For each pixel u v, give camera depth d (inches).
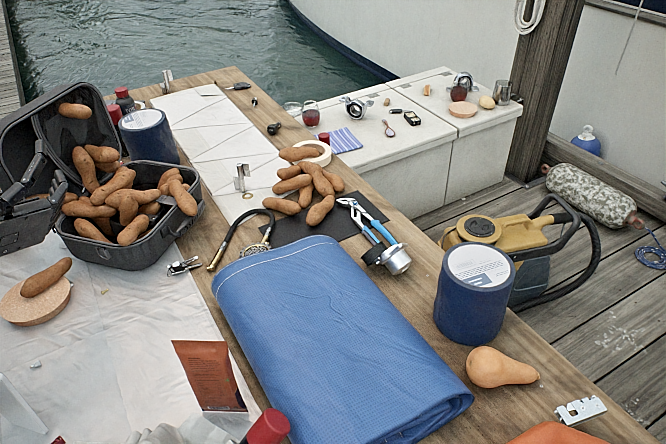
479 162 94.10
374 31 172.35
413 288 38.73
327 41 213.88
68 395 32.31
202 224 45.69
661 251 84.24
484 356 30.69
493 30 125.99
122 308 37.99
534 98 92.68
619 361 68.13
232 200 48.36
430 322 36.09
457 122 85.81
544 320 74.01
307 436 26.26
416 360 29.76
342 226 44.73
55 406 31.72
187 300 38.43
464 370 32.90
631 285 78.89
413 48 156.78
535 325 73.34
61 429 30.50
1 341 35.89
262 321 31.81
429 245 42.53
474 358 31.09
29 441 29.96
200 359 26.34
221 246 42.51
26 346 35.47
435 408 28.61
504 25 122.41
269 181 50.59
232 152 54.96
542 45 86.51
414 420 27.74
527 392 31.52
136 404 31.66
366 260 39.23
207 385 27.80
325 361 29.34
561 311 75.23
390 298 38.00
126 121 49.57
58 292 38.30
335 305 33.16
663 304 75.67
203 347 26.21
